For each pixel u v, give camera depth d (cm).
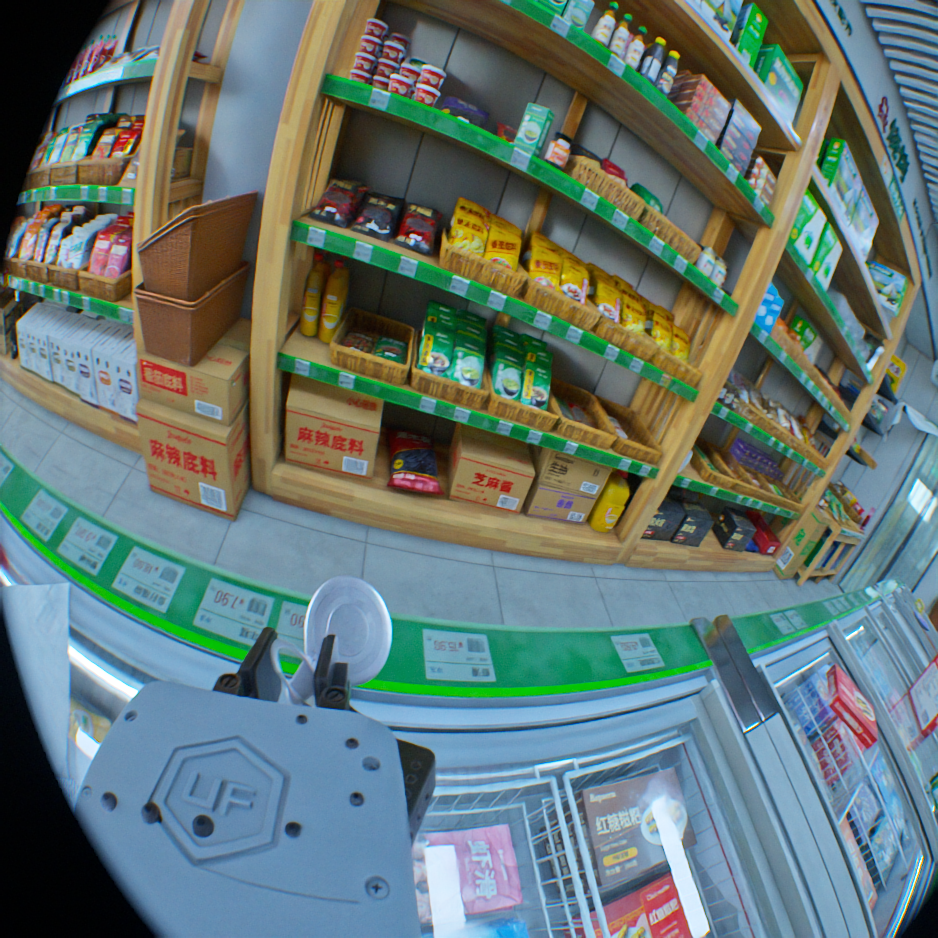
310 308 119.1
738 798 35.2
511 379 153.0
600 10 110.6
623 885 41.3
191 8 40.5
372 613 19.0
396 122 119.3
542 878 39.9
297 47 80.8
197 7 42.8
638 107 109.2
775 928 19.8
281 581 107.8
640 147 145.2
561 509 183.2
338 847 5.0
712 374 155.9
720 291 138.9
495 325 163.8
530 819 47.3
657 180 154.4
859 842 47.2
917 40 49.1
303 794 5.9
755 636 61.1
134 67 39.0
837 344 206.4
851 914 15.5
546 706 38.1
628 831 36.4
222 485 102.9
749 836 30.7
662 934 28.9
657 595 197.1
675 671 46.6
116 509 77.6
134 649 17.2
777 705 48.1
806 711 77.7
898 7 45.4
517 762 32.5
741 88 103.7
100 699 18.5
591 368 196.8
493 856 34.3
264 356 104.3
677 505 213.8
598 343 138.2
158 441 87.0
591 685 40.1
